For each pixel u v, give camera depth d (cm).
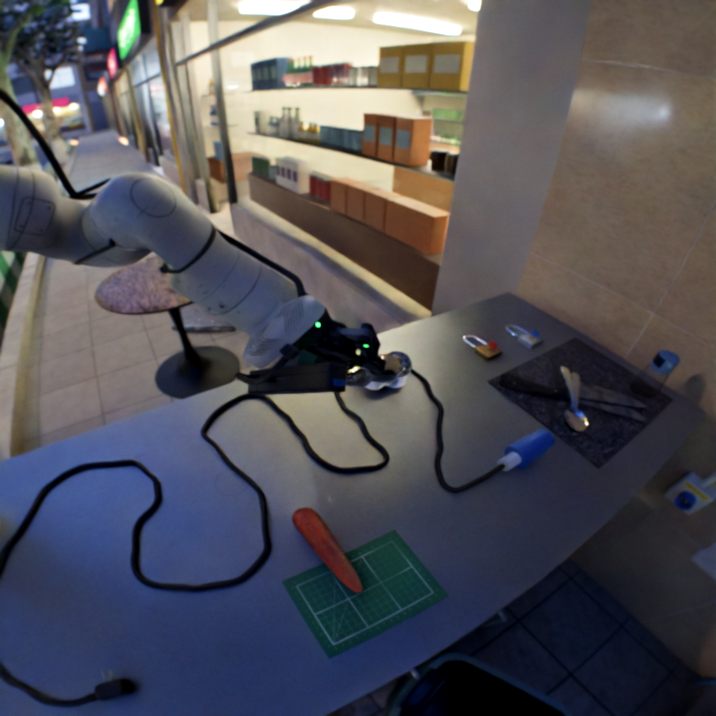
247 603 44.6
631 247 80.6
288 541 52.4
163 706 32.2
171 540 51.2
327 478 61.5
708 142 55.3
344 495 59.0
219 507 56.4
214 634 40.7
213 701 33.6
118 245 26.8
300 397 76.2
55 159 25.1
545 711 58.4
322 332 40.0
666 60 52.4
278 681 36.4
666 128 60.7
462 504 57.7
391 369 51.3
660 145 63.7
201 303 33.9
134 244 26.5
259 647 39.8
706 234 64.4
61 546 48.1
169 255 28.0
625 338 91.6
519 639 114.3
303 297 33.7
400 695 65.6
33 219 20.7
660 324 81.8
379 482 61.1
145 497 56.8
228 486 59.6
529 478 61.3
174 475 60.6
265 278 35.1
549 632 115.3
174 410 72.4
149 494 57.3
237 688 35.3
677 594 96.2
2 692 28.8
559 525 54.0
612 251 85.2
